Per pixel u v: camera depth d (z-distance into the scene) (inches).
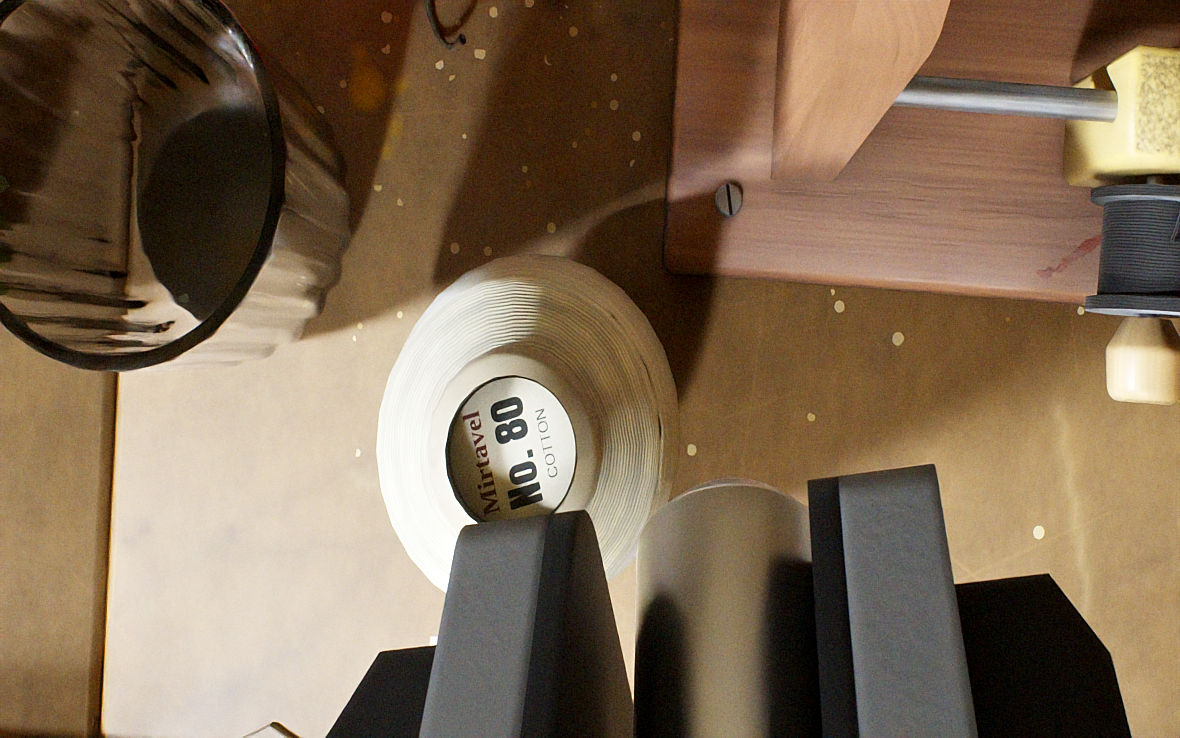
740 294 14.83
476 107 14.79
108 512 14.89
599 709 3.09
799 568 3.20
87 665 14.80
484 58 14.79
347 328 14.80
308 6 14.77
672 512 3.30
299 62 14.78
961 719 2.48
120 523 14.79
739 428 14.83
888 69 10.42
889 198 14.12
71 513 14.78
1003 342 14.85
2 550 14.78
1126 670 14.88
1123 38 14.13
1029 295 14.20
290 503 14.80
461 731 2.69
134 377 14.78
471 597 2.94
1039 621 2.81
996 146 14.13
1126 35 14.13
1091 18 14.13
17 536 14.78
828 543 2.84
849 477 2.99
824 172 13.68
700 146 14.11
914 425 14.85
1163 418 14.87
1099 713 2.63
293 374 14.79
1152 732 14.88
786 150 12.97
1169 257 12.64
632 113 14.81
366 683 3.06
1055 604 2.83
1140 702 14.88
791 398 14.84
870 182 14.12
